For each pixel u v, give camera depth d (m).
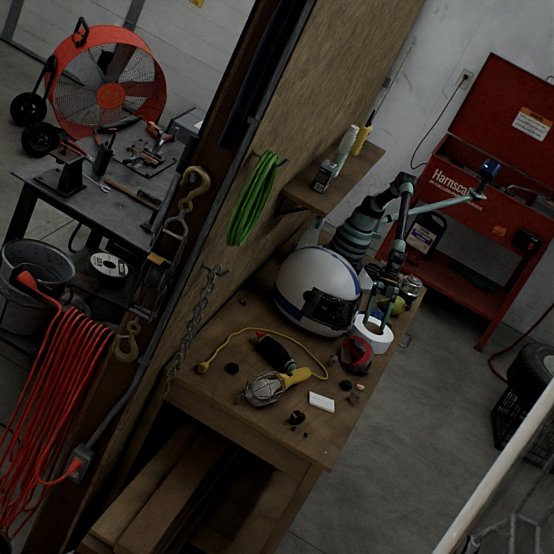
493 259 6.443
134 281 4.729
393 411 5.126
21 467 3.256
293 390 3.210
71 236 4.958
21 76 6.624
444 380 5.605
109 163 4.110
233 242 2.671
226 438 3.331
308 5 2.349
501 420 5.500
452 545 1.239
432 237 6.210
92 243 4.803
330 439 3.074
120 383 2.887
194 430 3.360
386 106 6.339
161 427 3.617
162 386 3.065
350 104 3.716
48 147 5.774
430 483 4.742
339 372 3.413
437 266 6.267
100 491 3.203
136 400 2.941
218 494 3.448
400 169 6.443
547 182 6.143
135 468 3.291
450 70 6.145
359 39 3.157
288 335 3.475
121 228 3.715
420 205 6.478
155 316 2.712
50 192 3.718
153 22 6.586
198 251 2.655
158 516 2.908
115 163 4.133
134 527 2.835
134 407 2.971
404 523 4.414
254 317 3.480
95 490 3.110
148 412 3.113
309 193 3.361
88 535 2.820
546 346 5.320
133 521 2.852
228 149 2.549
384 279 3.467
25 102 5.949
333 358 3.412
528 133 6.076
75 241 5.215
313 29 2.481
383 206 3.814
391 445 4.868
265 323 3.477
